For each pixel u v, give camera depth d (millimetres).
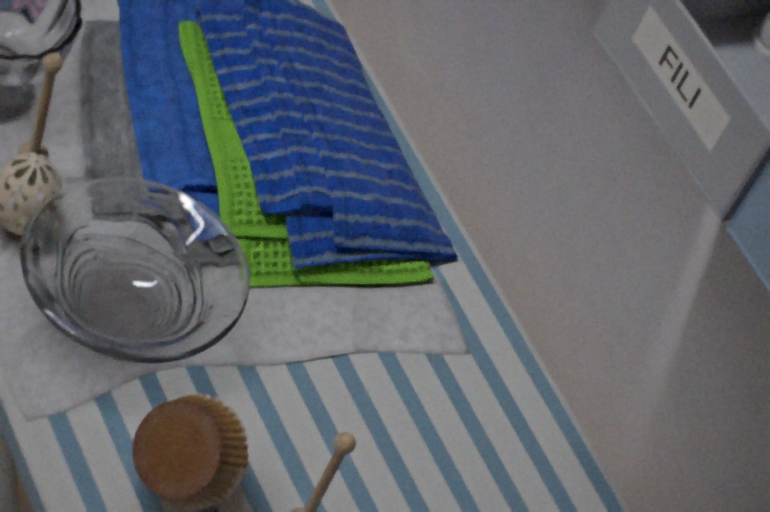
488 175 1387
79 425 1118
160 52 1304
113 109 1284
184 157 1247
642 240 1241
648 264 1239
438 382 1225
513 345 1265
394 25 1470
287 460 1148
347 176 1254
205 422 1060
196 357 1177
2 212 1206
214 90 1283
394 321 1246
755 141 914
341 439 1030
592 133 1271
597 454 1320
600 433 1313
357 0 1513
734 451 1190
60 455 1100
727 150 933
